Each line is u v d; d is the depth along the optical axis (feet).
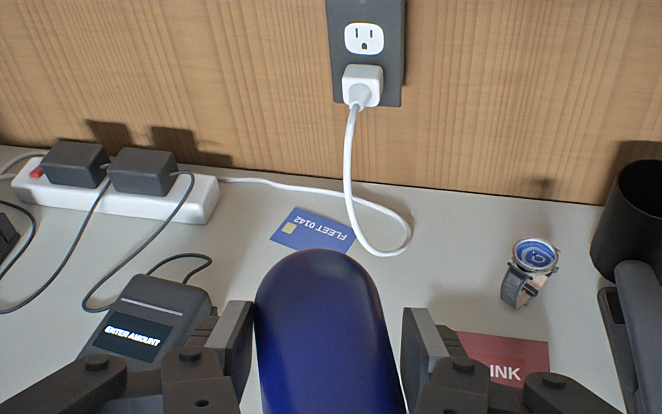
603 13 1.610
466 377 0.408
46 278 2.004
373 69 1.668
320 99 2.024
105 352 1.596
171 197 2.091
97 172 2.127
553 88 1.808
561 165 2.011
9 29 2.093
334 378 0.495
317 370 0.498
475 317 1.793
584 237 1.991
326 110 2.052
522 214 2.081
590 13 1.618
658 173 1.792
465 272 1.915
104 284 1.972
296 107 2.072
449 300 1.842
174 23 1.931
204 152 2.337
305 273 0.548
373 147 2.129
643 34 1.626
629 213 1.656
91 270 2.018
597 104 1.815
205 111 2.179
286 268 0.555
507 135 1.968
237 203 2.208
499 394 0.420
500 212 2.094
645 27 1.610
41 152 2.468
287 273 0.550
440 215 2.101
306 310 0.527
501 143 1.997
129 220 2.179
